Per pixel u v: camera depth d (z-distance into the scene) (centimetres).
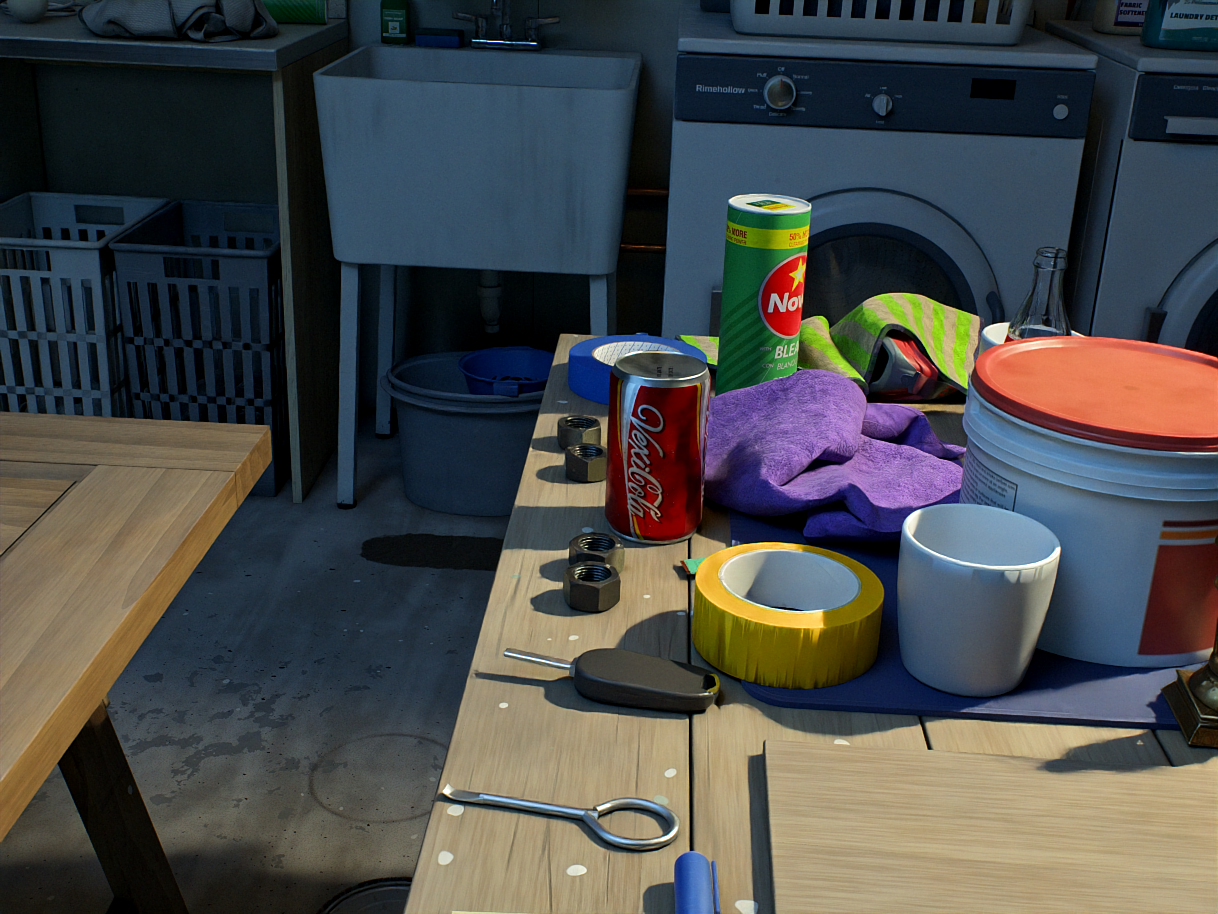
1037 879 64.9
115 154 328.8
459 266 272.5
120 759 150.3
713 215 249.7
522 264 271.8
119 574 104.7
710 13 282.2
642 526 96.9
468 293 337.4
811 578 87.5
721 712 78.4
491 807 69.7
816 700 79.2
